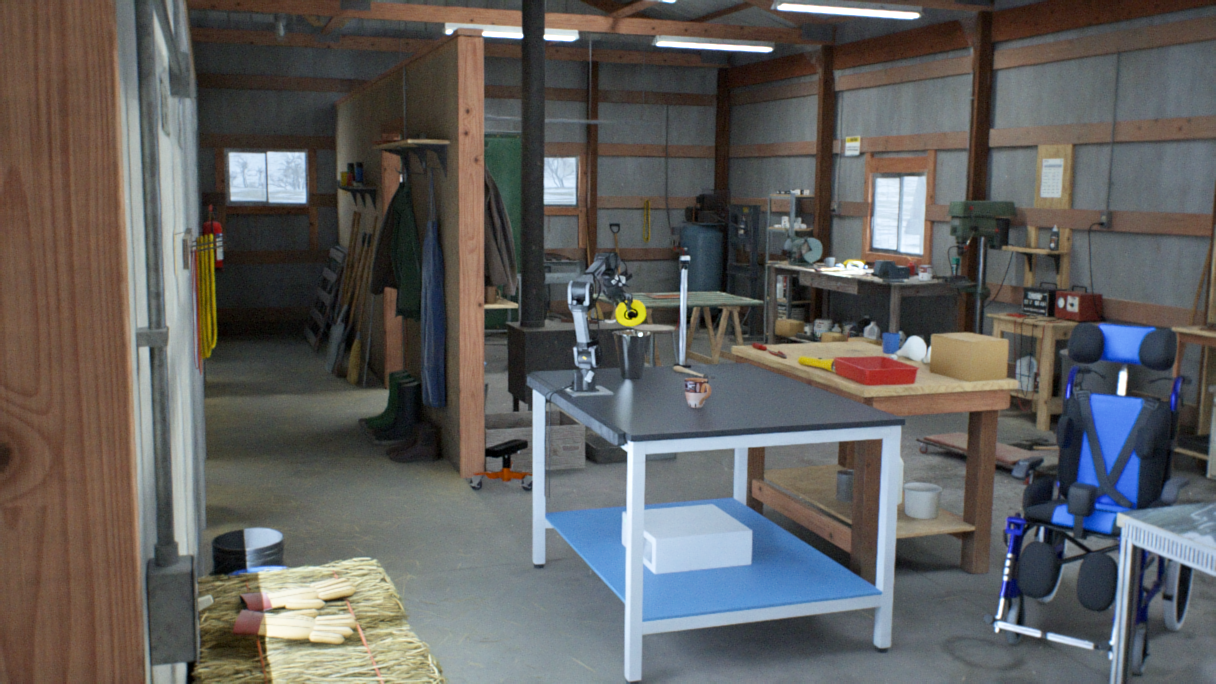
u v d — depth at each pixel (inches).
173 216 101.71
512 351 302.30
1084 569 151.24
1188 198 288.97
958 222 340.20
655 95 526.79
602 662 157.51
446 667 155.24
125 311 33.99
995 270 360.92
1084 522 157.18
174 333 93.50
